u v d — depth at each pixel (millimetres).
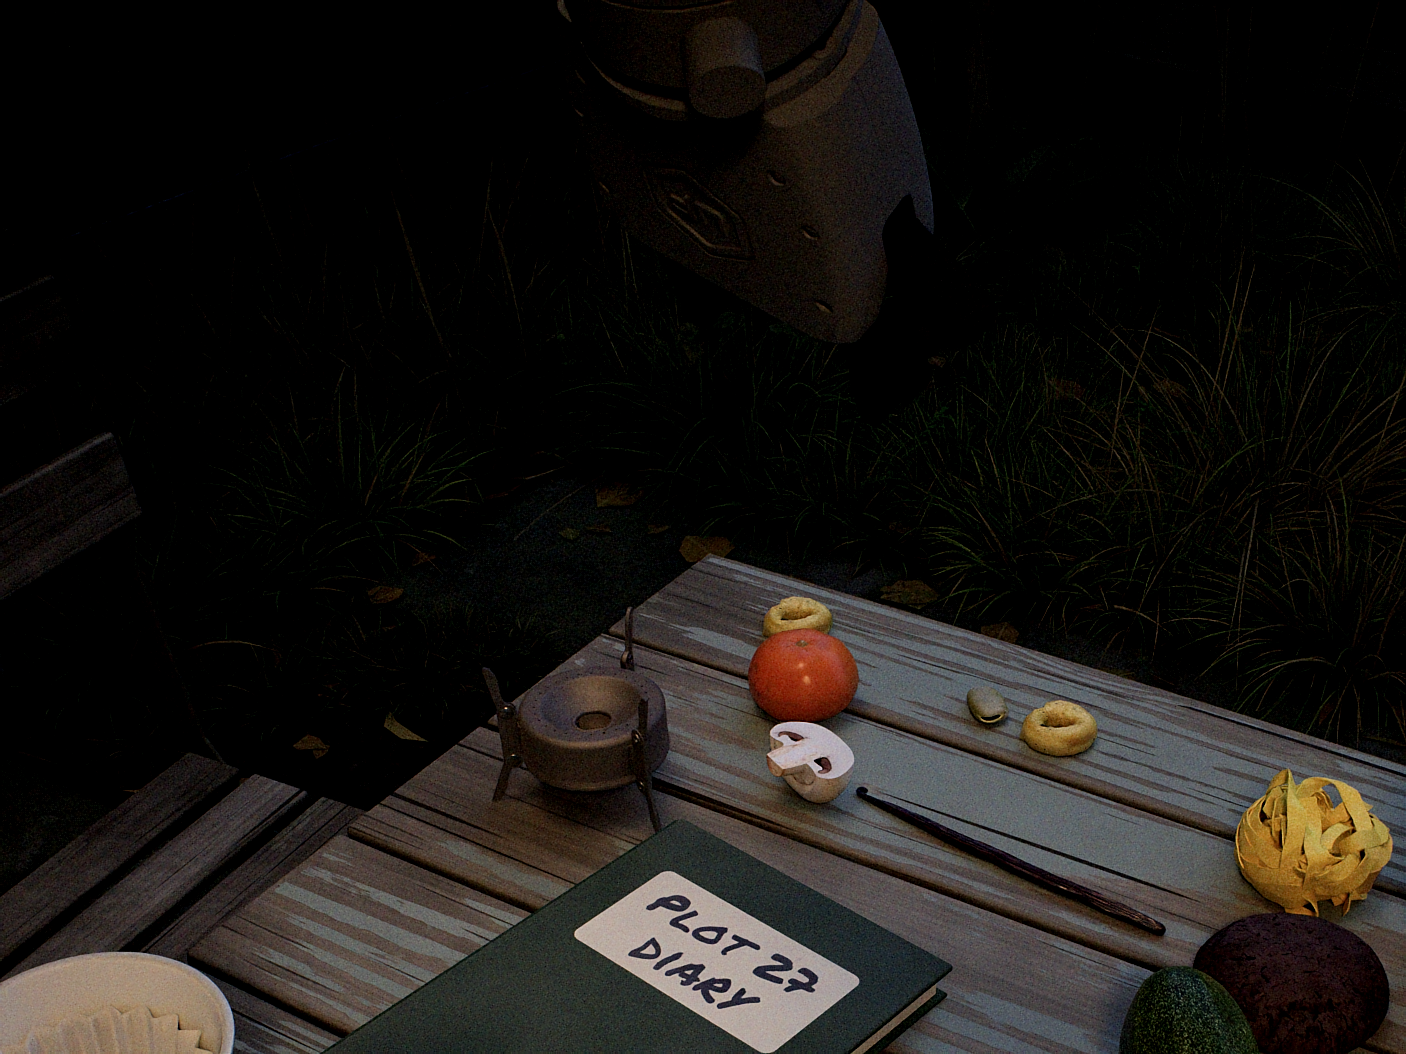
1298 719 2153
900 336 549
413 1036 683
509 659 2229
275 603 2274
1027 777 851
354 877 785
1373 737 2131
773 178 469
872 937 732
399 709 2138
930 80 4122
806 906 746
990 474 2456
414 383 2817
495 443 2680
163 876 1172
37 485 1112
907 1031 718
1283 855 758
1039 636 2294
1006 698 902
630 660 835
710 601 969
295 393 2632
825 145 455
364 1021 715
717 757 858
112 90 3847
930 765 856
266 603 2294
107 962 627
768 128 449
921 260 510
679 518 2519
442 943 752
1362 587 2315
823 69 447
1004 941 760
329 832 1211
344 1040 680
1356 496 2486
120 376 2799
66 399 1135
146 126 3940
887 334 553
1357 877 761
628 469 2625
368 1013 719
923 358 587
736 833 813
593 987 706
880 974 715
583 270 3173
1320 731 2144
